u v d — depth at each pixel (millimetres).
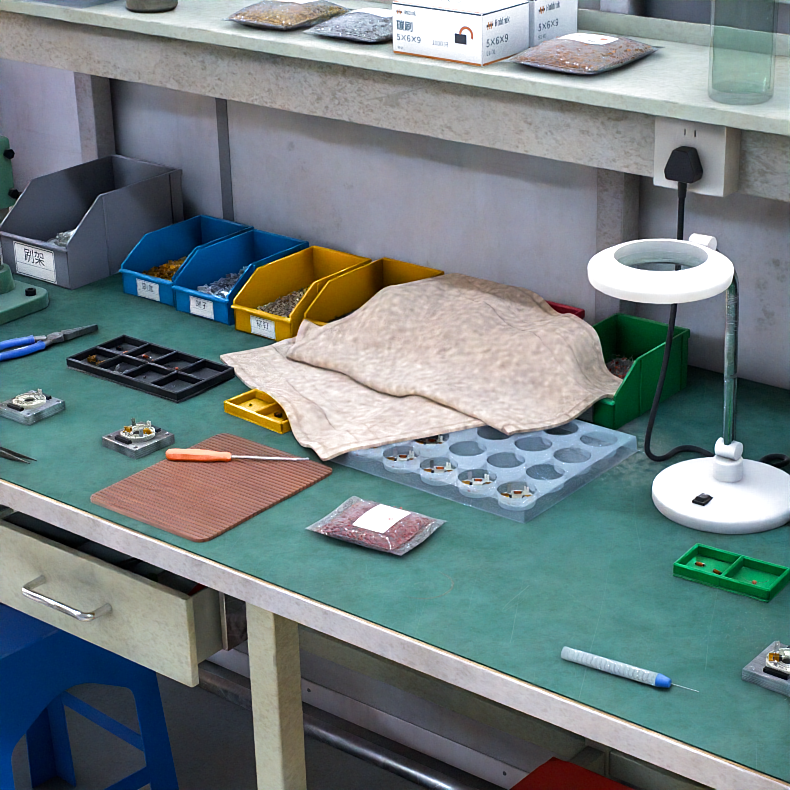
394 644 1747
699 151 1953
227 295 2498
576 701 1631
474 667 1688
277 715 1965
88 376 2357
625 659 1691
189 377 2314
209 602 2029
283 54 2222
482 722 2747
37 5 2476
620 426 2171
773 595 1788
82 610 2091
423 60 2103
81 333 2487
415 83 2208
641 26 2182
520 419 2131
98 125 2868
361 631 1770
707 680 1654
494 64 2076
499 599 1799
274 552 1901
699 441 2129
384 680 2856
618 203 2289
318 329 2385
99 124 2869
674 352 2235
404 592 1816
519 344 2235
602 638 1726
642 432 2156
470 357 2260
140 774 2577
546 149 2117
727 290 1878
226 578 1875
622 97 1938
